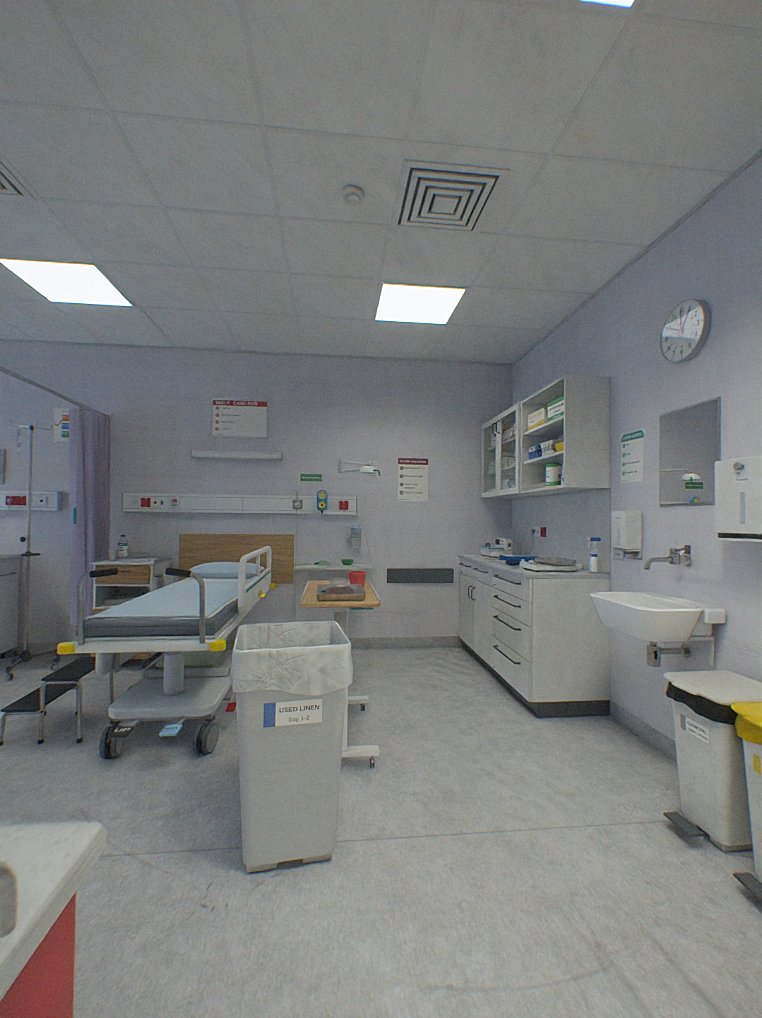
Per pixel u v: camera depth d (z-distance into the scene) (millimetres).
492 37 1508
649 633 2089
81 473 3776
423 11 1433
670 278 2480
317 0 1406
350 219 2433
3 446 4134
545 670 2915
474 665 3946
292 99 1739
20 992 353
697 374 2287
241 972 1261
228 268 2925
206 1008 1167
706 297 2238
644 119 1808
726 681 1885
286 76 1649
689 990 1226
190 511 4237
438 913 1457
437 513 4542
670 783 2196
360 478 4468
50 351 4192
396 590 4484
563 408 3070
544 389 3254
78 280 3076
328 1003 1183
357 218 2424
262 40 1525
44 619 4142
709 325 2208
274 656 1586
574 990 1222
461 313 3525
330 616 4412
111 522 4219
